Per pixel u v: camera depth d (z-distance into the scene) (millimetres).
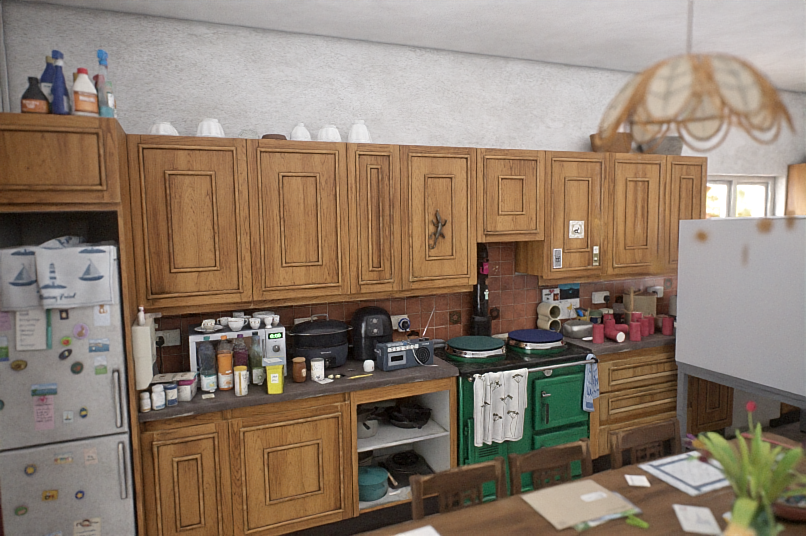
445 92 3673
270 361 2776
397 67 3525
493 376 3106
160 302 2760
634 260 3999
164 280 2760
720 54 1285
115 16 2883
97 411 2307
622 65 4092
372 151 3138
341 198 3088
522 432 3229
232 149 2830
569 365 3319
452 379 3135
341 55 3374
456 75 3695
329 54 3345
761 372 3168
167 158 2720
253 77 3181
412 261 3292
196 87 3065
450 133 3712
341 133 3414
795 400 3015
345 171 3085
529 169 3573
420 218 3293
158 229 2730
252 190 2893
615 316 4216
